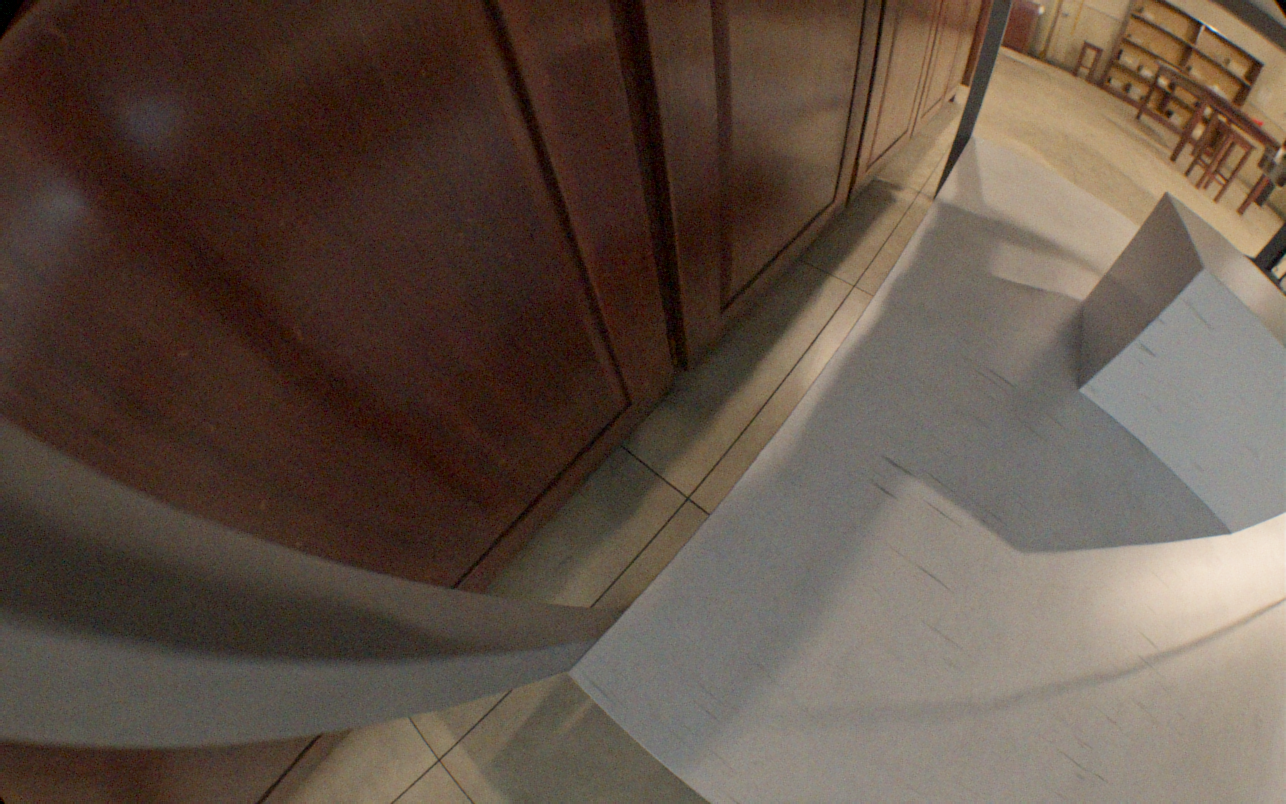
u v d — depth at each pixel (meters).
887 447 0.347
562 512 0.608
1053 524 0.271
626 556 0.561
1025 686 0.210
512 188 0.218
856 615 0.279
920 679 0.241
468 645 0.135
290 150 0.111
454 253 0.214
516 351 0.304
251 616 0.056
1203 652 0.136
